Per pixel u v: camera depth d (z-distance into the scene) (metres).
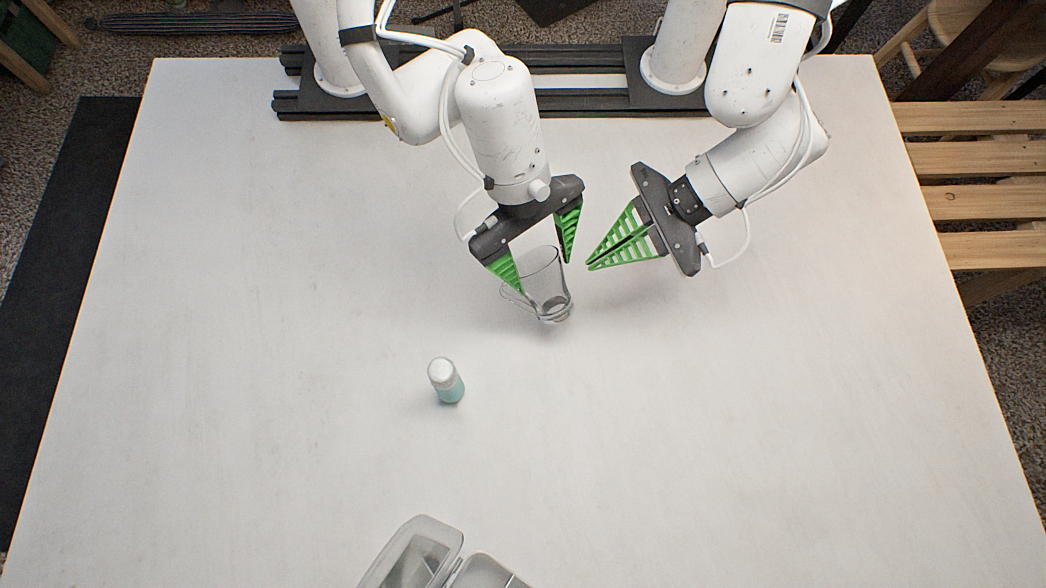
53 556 0.684
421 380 0.782
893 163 0.949
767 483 0.741
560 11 2.078
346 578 0.683
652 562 0.700
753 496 0.734
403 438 0.750
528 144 0.486
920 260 0.878
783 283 0.856
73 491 0.713
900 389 0.796
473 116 0.456
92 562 0.683
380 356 0.793
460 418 0.763
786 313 0.836
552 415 0.768
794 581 0.696
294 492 0.720
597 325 0.821
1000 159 1.167
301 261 0.848
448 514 0.715
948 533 0.723
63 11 2.079
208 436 0.744
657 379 0.791
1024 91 1.912
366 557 0.693
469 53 0.463
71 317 1.613
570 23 2.126
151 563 0.684
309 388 0.773
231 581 0.679
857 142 0.965
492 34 2.093
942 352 0.819
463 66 0.486
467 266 0.852
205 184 0.896
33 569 0.678
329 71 0.879
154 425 0.748
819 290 0.853
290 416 0.757
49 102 1.914
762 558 0.705
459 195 0.901
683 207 0.579
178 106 0.955
